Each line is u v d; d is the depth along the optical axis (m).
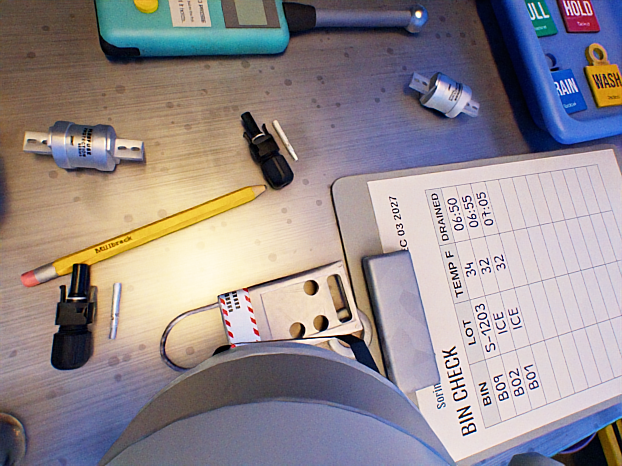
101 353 0.229
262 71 0.295
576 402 0.306
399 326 0.266
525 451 0.291
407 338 0.265
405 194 0.301
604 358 0.322
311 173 0.289
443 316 0.289
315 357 0.074
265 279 0.264
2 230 0.228
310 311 0.255
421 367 0.264
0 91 0.243
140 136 0.261
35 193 0.237
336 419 0.051
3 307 0.221
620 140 0.389
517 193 0.332
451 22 0.359
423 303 0.287
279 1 0.286
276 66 0.300
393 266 0.273
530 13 0.379
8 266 0.225
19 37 0.253
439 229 0.303
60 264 0.224
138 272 0.243
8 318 0.220
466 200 0.316
